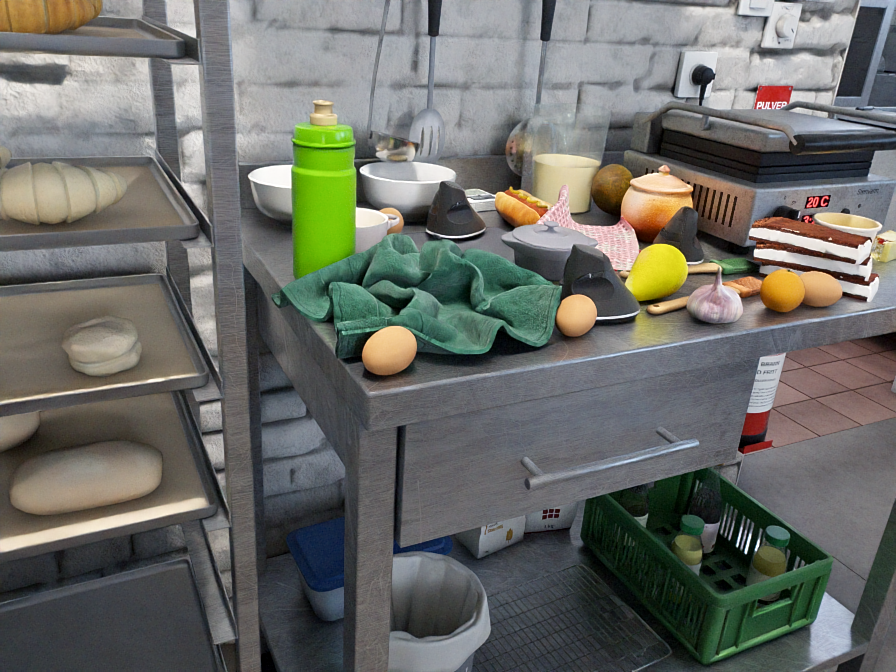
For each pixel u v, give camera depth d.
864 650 1.387
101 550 1.367
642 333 0.847
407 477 0.749
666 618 1.367
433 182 1.147
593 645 1.307
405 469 0.744
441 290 0.866
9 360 0.806
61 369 0.795
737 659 1.325
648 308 0.900
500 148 1.405
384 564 0.793
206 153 0.682
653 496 1.623
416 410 0.710
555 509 1.574
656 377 0.853
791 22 1.562
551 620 1.377
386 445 0.735
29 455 0.925
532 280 0.863
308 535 1.382
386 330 0.704
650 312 0.899
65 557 1.344
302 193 0.868
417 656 0.979
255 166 1.191
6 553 0.757
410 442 0.734
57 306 0.942
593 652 1.297
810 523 2.077
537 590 1.444
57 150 1.100
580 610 1.404
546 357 0.774
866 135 1.069
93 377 0.783
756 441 1.810
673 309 0.912
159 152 0.978
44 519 0.820
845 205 1.181
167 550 1.425
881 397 2.806
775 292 0.910
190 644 1.079
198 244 0.707
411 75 1.283
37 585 1.349
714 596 1.245
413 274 0.846
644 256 0.925
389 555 0.791
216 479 0.879
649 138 1.285
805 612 1.386
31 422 0.930
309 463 1.485
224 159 0.679
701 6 1.493
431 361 0.748
